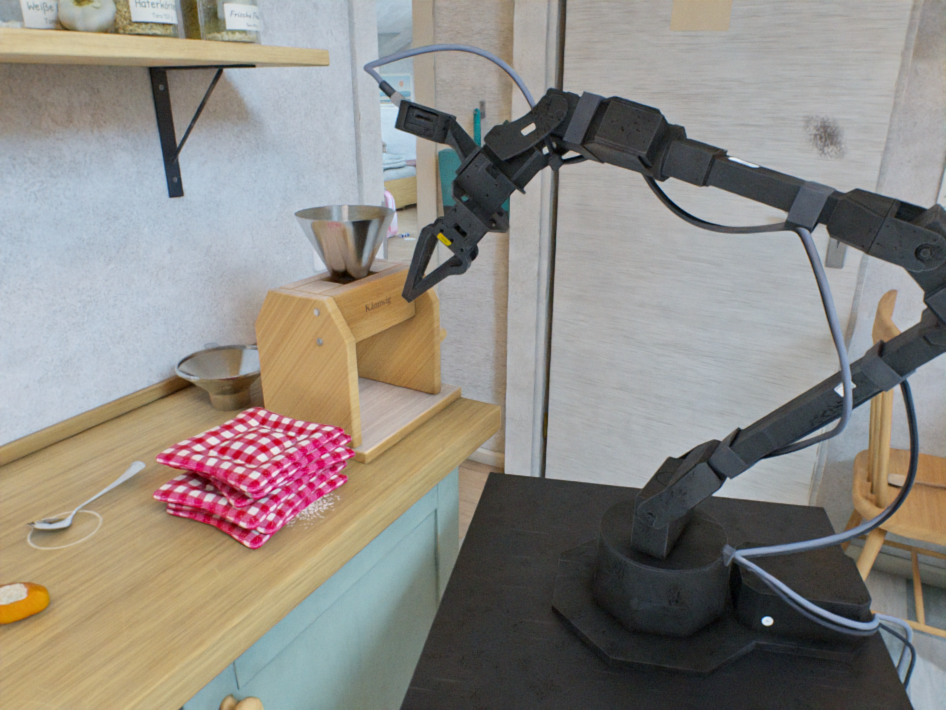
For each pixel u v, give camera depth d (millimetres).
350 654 793
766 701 586
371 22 1231
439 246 2412
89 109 831
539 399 2338
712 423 1999
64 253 838
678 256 1903
